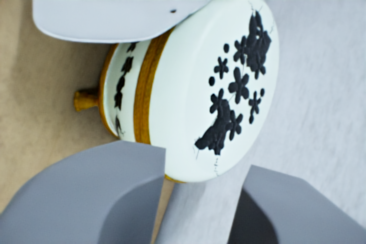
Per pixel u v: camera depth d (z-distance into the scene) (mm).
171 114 405
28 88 449
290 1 608
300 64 572
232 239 135
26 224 96
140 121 419
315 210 128
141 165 134
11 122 441
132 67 432
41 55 454
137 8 431
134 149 147
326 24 571
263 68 464
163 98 407
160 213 577
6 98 435
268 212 119
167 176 435
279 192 135
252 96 458
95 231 98
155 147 153
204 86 415
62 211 102
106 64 474
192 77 406
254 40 451
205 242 560
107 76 472
